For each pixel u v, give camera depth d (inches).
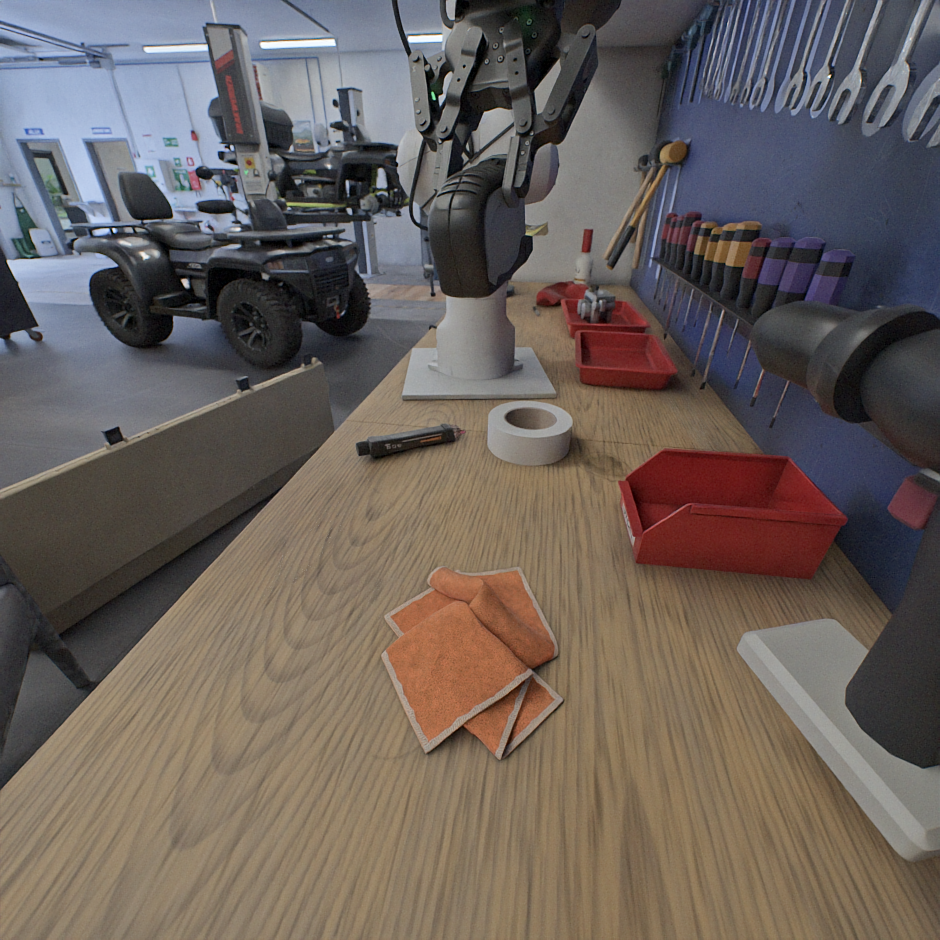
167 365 144.60
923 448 6.79
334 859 9.41
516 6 11.62
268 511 19.63
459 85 11.98
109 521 57.47
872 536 16.11
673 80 52.50
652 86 56.87
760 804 10.31
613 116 59.02
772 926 8.59
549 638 13.89
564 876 9.20
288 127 233.96
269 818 10.02
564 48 11.21
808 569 16.13
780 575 16.43
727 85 34.73
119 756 11.09
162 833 9.77
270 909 8.75
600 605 15.27
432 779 10.70
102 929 8.49
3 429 105.23
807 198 22.25
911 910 8.80
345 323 168.70
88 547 55.96
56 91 322.97
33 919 8.60
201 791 10.46
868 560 16.19
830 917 8.70
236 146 175.41
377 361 149.46
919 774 7.88
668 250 40.59
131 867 9.27
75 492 53.30
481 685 12.18
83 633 56.95
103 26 244.05
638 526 16.85
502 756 11.04
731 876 9.22
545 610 15.07
